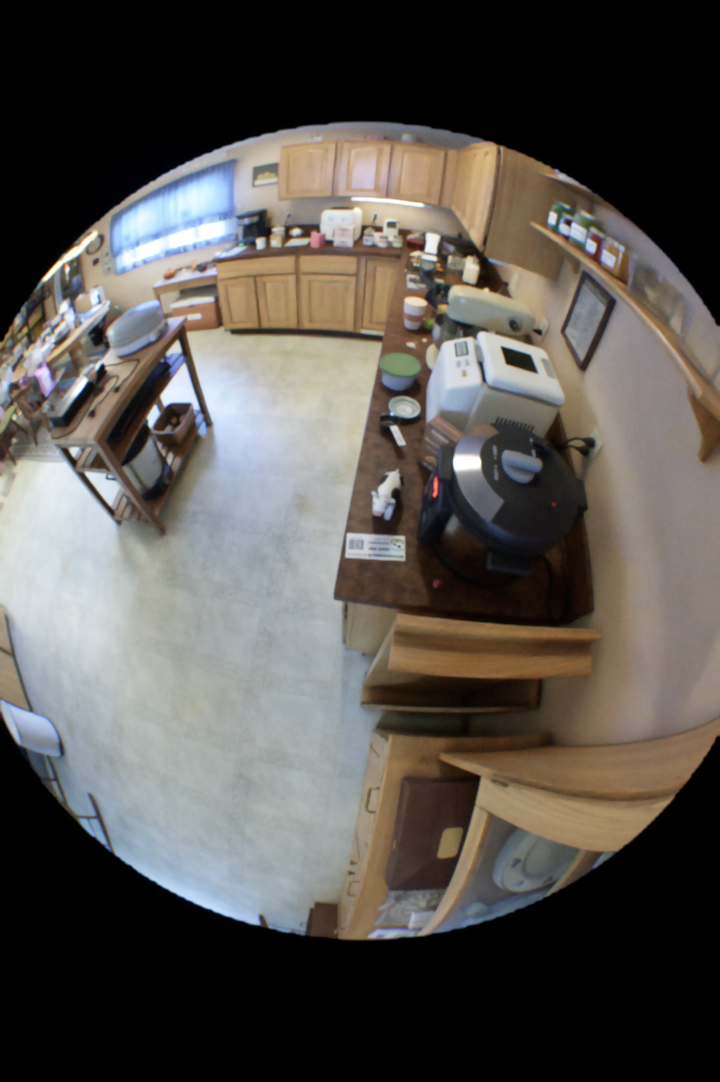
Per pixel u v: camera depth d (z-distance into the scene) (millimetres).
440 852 525
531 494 666
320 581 1818
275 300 2397
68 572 1699
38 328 2417
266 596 1763
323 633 1699
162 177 937
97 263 1959
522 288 1346
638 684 492
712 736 110
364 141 1035
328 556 1881
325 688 1576
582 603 787
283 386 2454
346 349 2700
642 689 472
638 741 398
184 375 2528
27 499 1919
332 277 2183
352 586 858
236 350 2679
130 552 1809
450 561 846
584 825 158
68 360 2890
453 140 931
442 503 749
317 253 2001
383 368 1111
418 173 1366
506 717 1098
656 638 480
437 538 851
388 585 864
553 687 853
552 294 1019
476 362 873
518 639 657
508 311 947
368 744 1459
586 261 454
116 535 1850
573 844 150
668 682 396
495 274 1734
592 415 840
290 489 2052
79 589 1661
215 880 899
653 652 477
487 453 705
